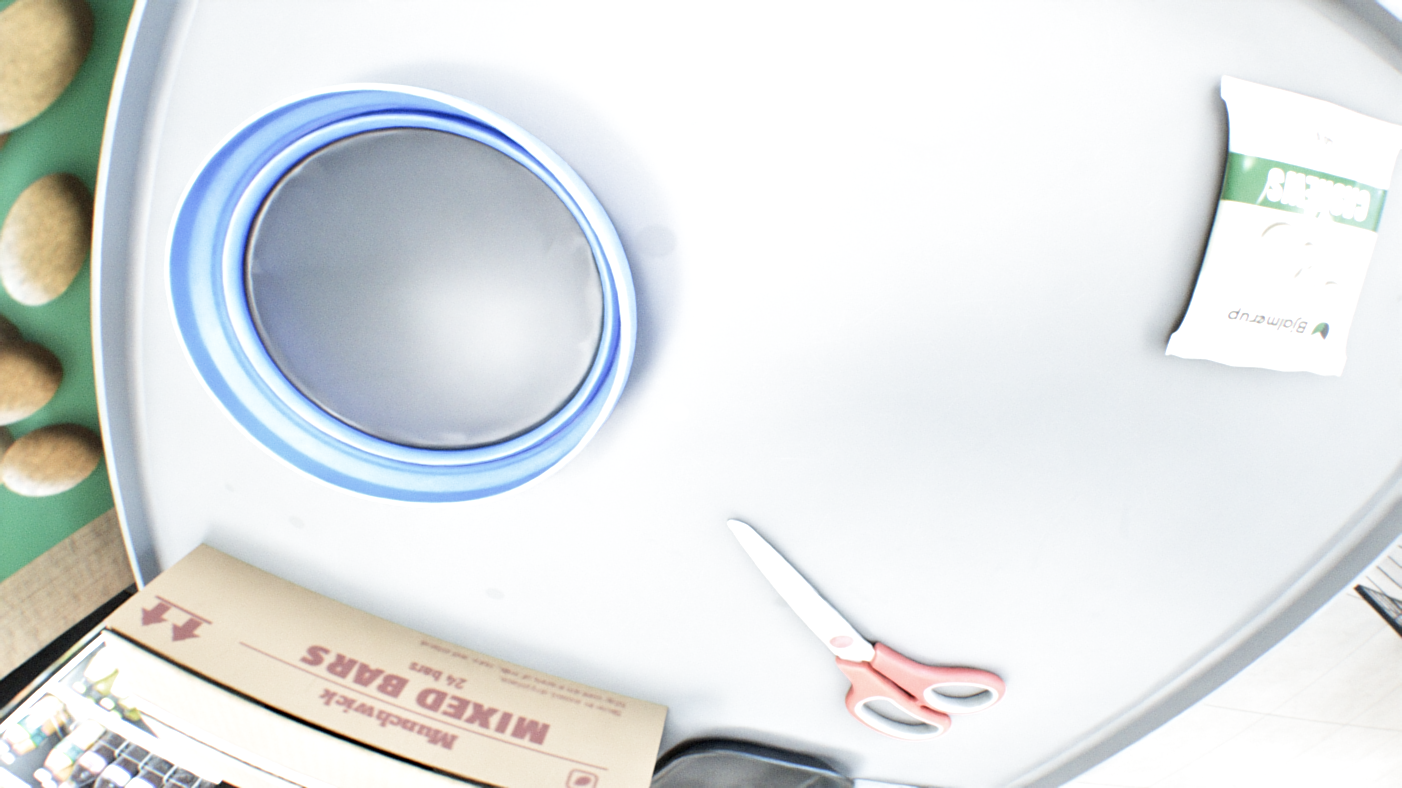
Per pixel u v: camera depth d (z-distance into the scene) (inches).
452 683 11.80
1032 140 6.94
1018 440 8.99
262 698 9.66
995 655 11.32
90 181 9.50
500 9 6.74
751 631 11.50
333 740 9.52
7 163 7.33
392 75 7.26
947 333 8.32
